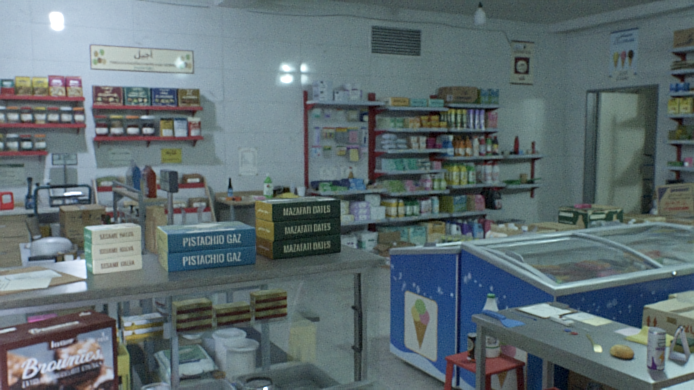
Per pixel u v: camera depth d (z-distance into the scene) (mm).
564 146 9155
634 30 8050
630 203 9369
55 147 5981
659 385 1940
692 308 2908
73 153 5937
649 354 2016
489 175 8054
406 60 7757
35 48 5830
